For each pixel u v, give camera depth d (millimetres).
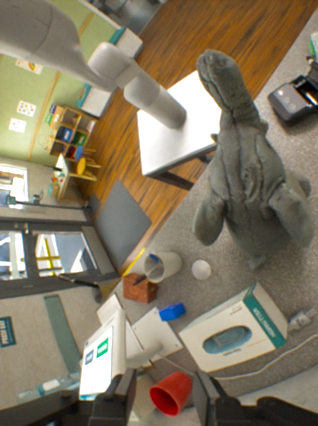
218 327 269
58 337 1082
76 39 173
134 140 2018
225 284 350
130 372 81
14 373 701
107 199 2304
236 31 1130
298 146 264
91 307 1491
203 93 464
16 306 1073
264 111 308
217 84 134
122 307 581
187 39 1542
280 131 287
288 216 141
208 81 139
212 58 117
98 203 2461
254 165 141
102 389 233
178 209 452
